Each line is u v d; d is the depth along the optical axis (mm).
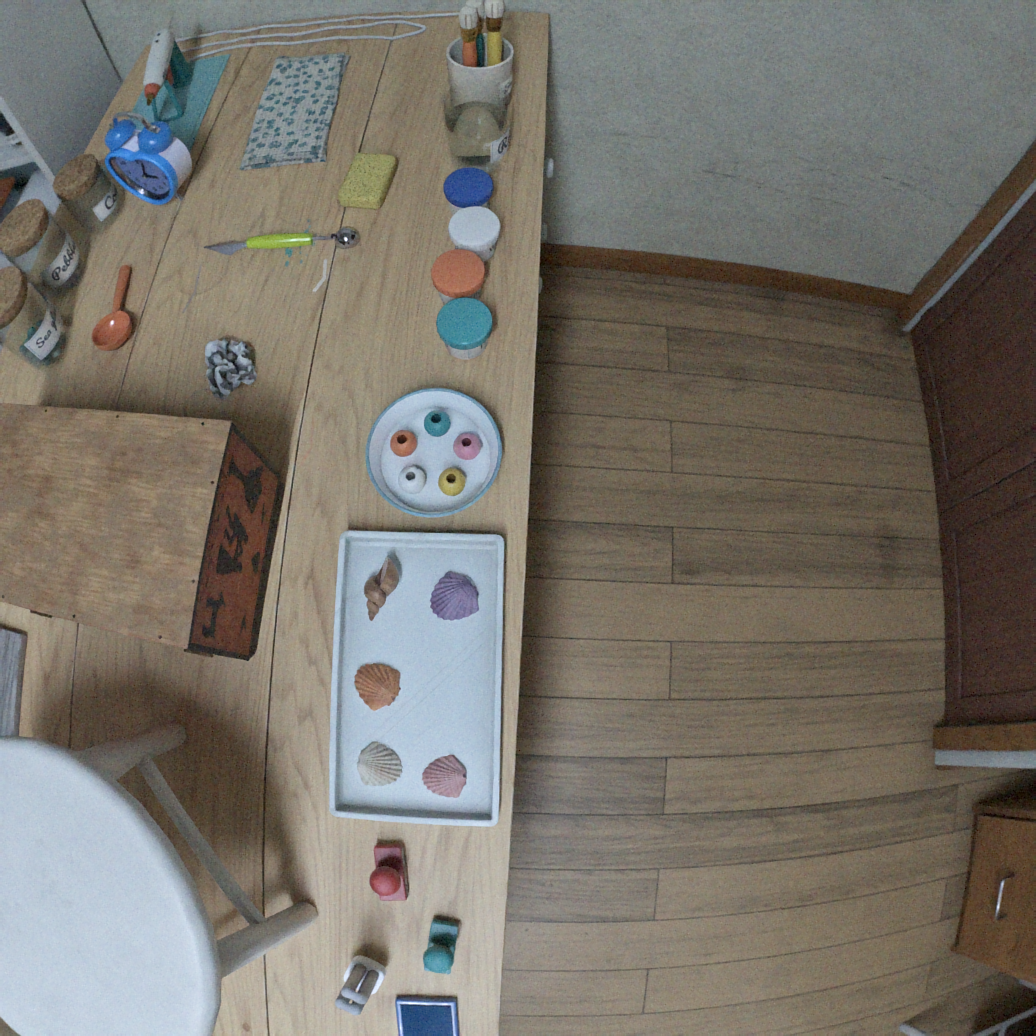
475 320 705
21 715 620
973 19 743
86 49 855
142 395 728
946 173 1137
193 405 725
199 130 848
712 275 1635
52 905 358
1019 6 670
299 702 641
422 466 705
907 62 893
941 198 1216
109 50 928
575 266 1654
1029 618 1096
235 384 711
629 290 1642
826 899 1250
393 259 778
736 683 1391
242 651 609
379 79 874
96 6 815
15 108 726
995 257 1201
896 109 1011
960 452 1405
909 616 1431
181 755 621
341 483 703
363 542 679
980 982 1147
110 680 638
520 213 800
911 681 1389
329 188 810
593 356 1589
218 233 791
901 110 1010
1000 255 1180
